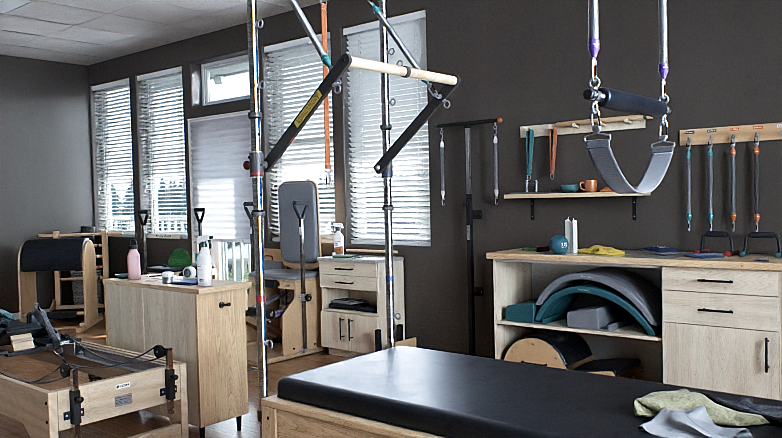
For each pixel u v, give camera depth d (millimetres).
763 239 4003
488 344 5179
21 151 8044
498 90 5039
